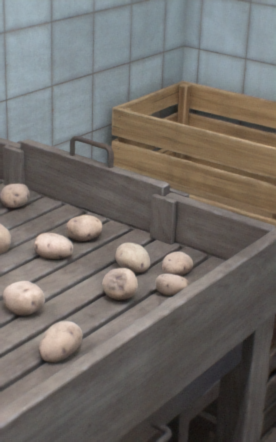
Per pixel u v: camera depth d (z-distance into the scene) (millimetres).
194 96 2469
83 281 1390
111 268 1432
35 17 1966
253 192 2075
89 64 2164
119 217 1588
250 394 1471
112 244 1511
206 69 2459
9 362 1180
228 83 2430
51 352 1168
